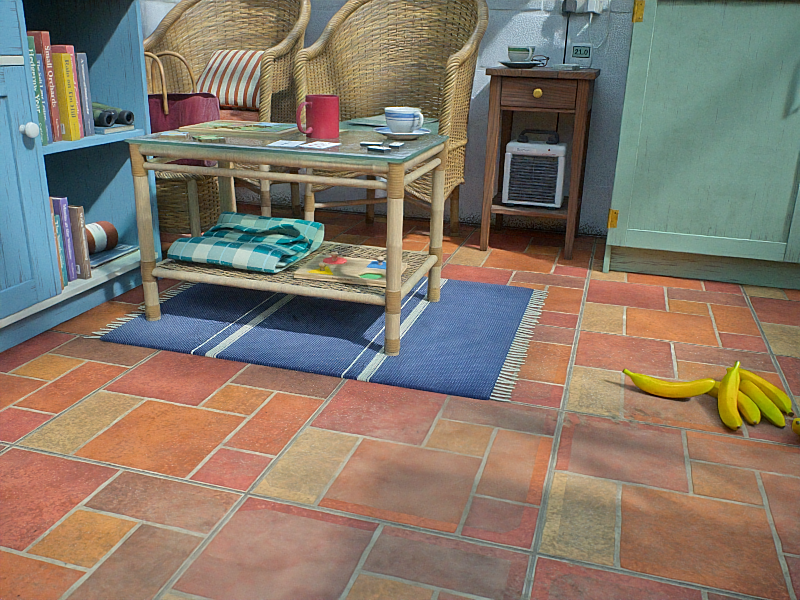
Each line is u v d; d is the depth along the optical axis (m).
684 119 2.106
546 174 2.440
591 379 1.581
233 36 2.810
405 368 1.596
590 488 1.193
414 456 1.271
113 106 2.003
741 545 1.067
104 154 2.059
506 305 1.994
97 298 1.922
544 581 0.985
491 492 1.176
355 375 1.554
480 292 2.090
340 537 1.060
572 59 2.489
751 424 1.410
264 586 0.962
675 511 1.140
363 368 1.591
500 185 2.741
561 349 1.732
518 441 1.328
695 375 1.614
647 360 1.684
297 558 1.015
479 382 1.539
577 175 2.356
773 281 2.221
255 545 1.039
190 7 2.722
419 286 2.126
